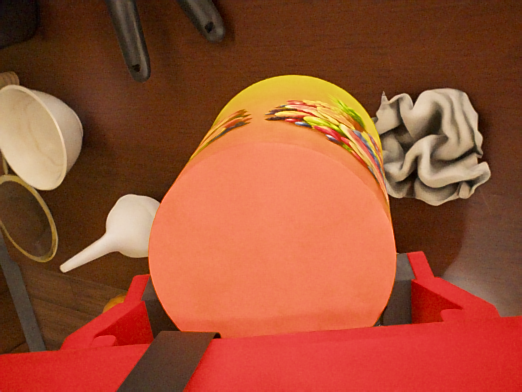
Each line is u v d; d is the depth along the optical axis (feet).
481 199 1.369
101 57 1.869
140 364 0.426
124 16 1.594
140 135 1.910
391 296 0.560
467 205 1.393
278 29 1.486
